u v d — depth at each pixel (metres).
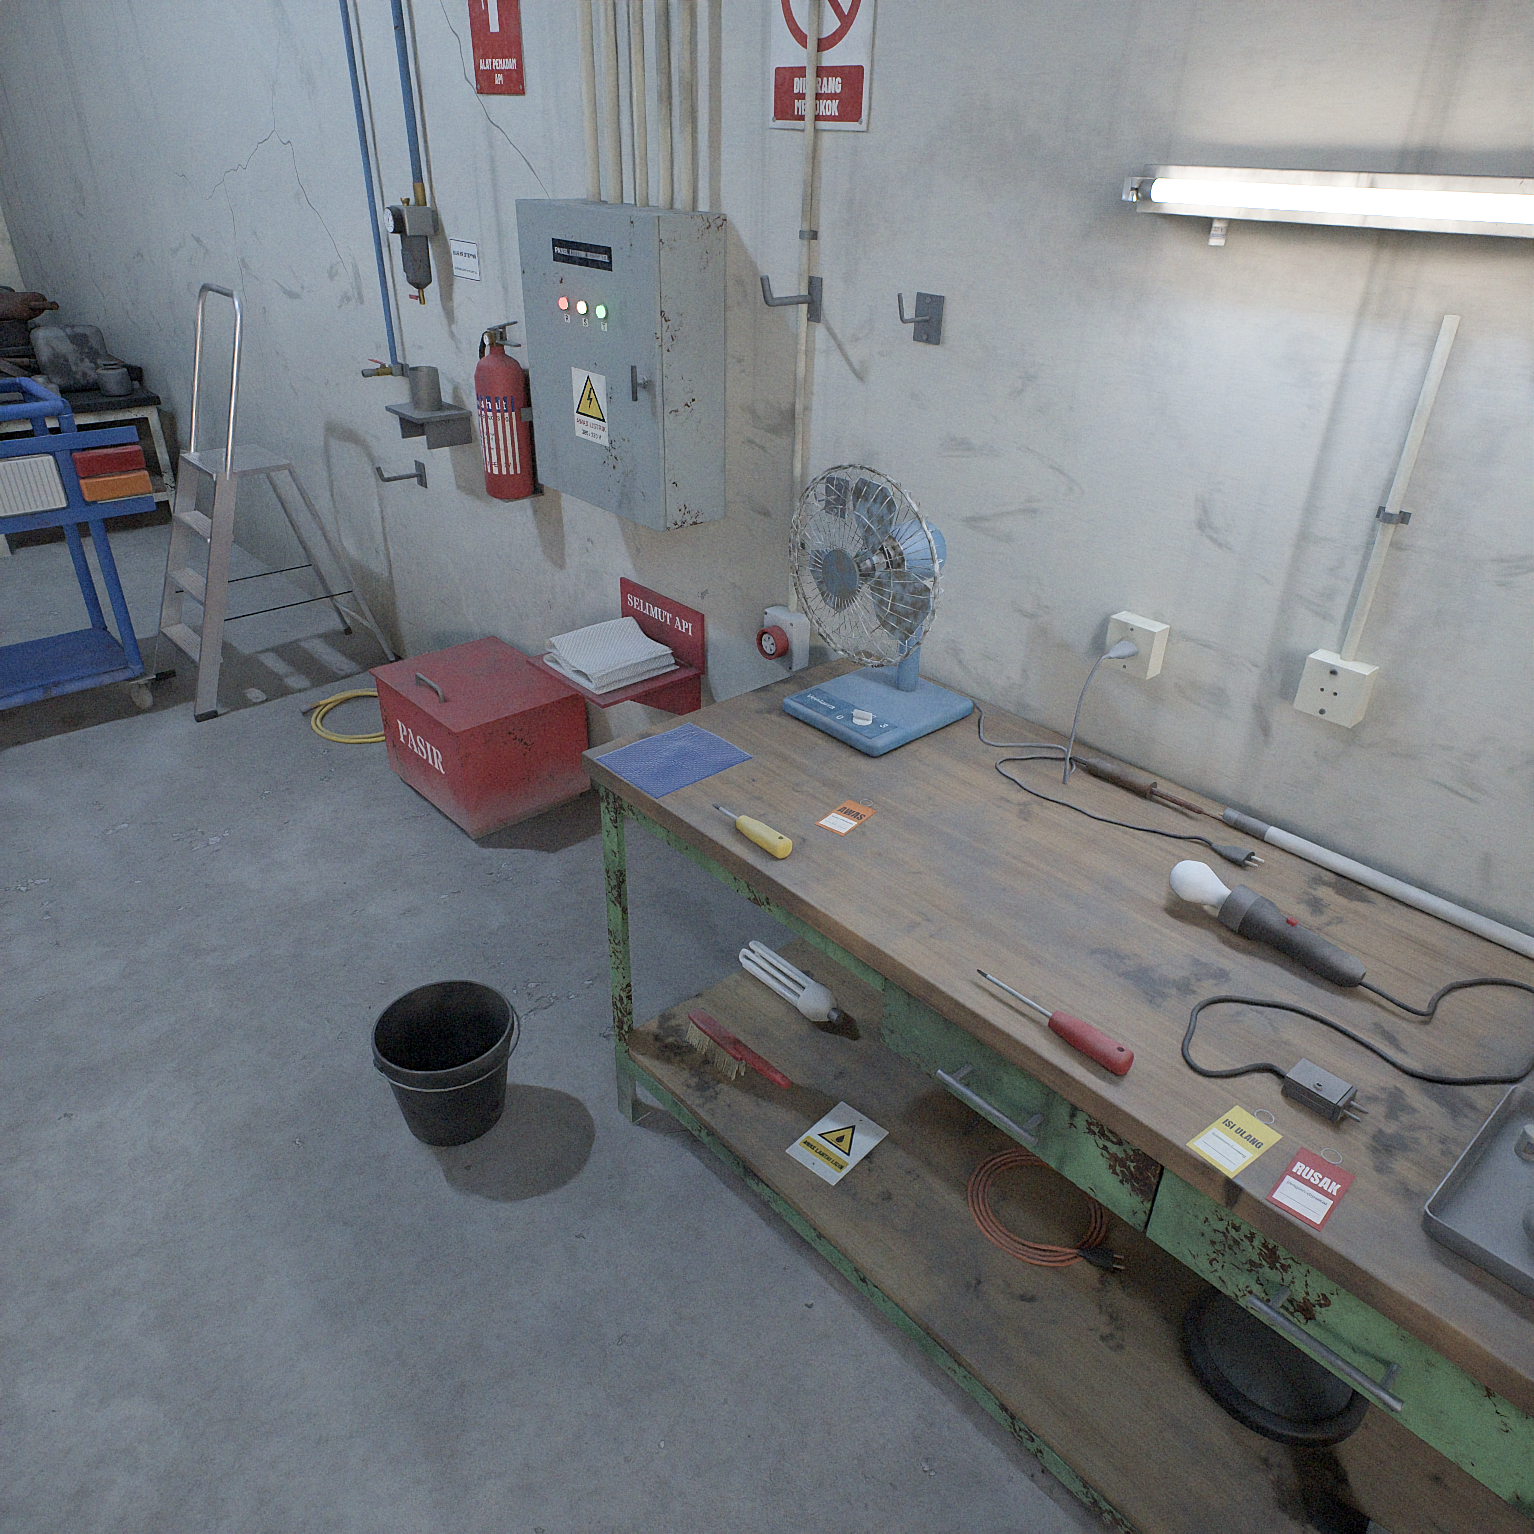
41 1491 1.678
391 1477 1.702
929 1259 1.819
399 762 3.388
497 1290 1.973
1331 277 1.485
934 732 2.016
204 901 2.921
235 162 3.944
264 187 3.835
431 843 3.181
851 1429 1.780
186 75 4.013
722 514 2.555
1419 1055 1.332
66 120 5.158
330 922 2.858
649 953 2.783
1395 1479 1.547
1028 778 1.880
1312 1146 1.206
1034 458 1.907
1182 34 1.528
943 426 2.028
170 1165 2.190
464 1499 1.677
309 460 4.322
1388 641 1.575
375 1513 1.659
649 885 3.033
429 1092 2.130
